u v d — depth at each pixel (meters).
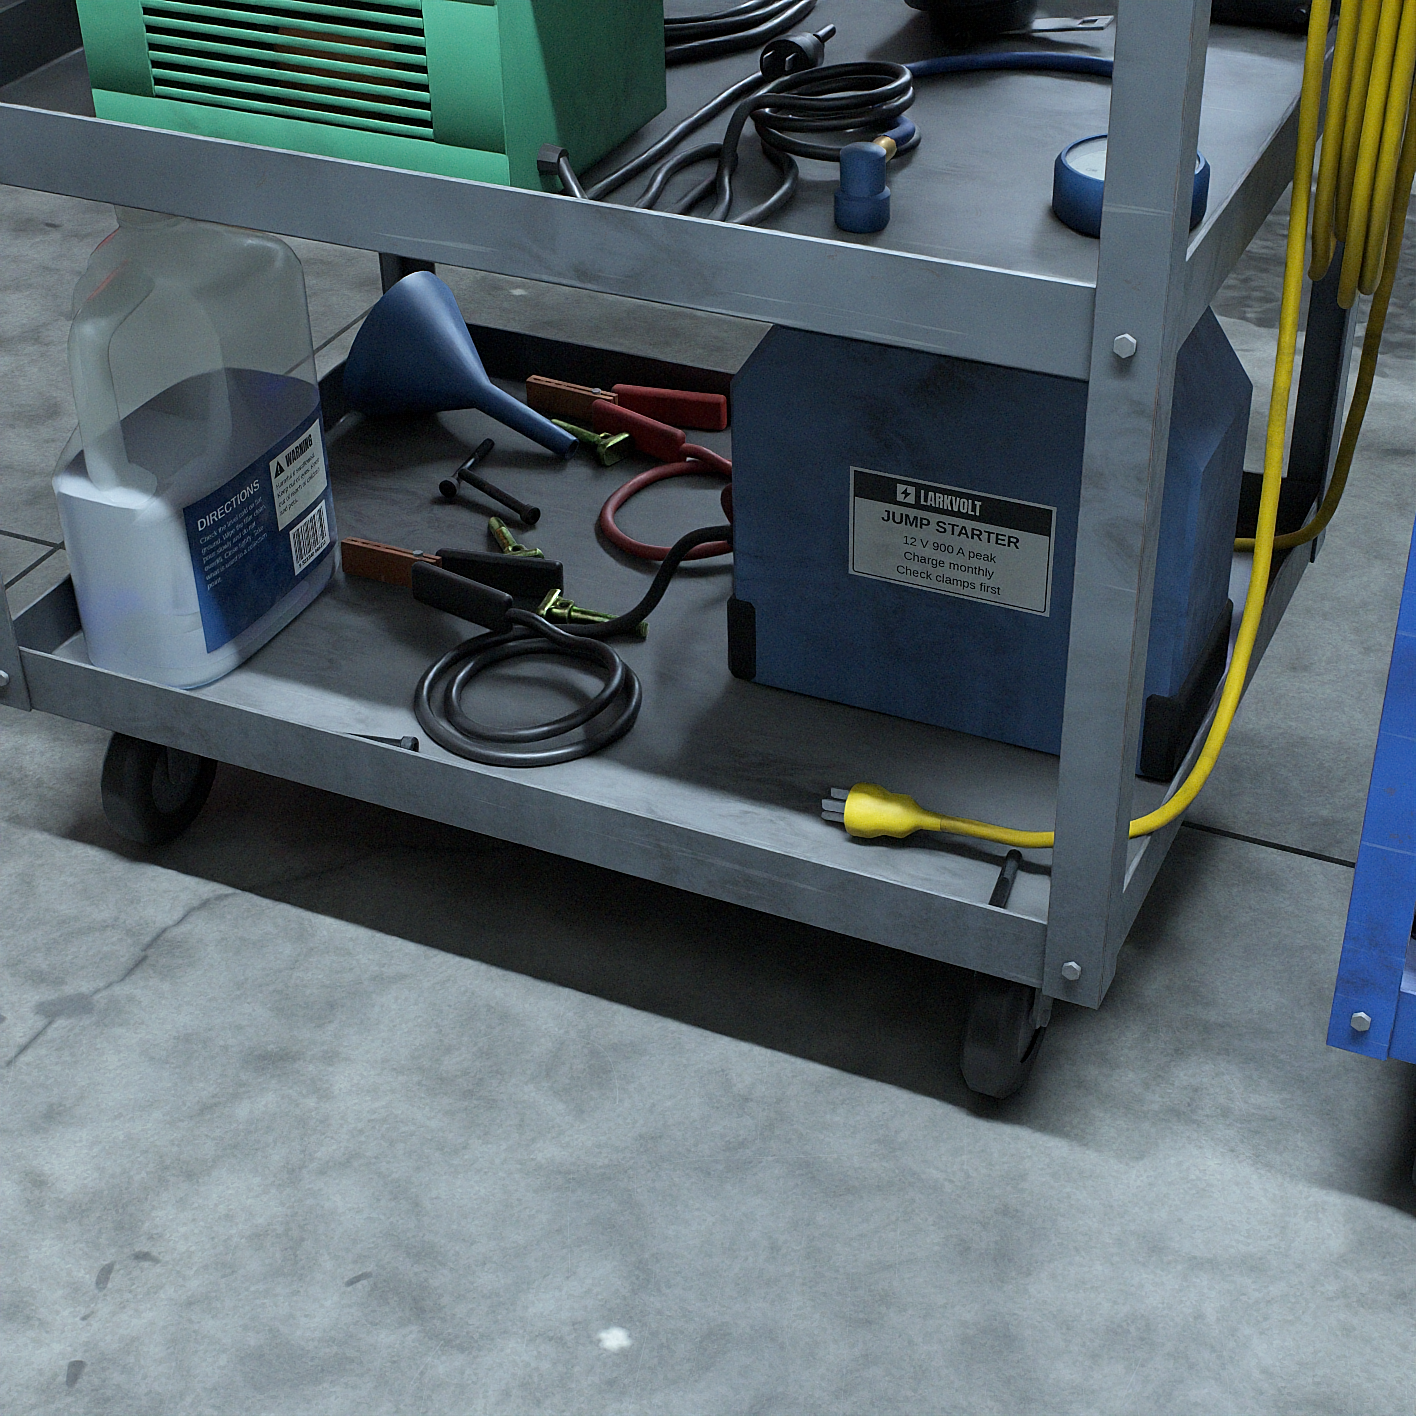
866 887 1.224
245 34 1.138
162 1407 1.161
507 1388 1.166
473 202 1.100
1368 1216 1.246
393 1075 1.349
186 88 1.264
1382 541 1.808
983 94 1.287
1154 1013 1.379
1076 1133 1.300
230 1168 1.292
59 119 1.180
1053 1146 1.293
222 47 1.148
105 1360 1.185
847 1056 1.354
